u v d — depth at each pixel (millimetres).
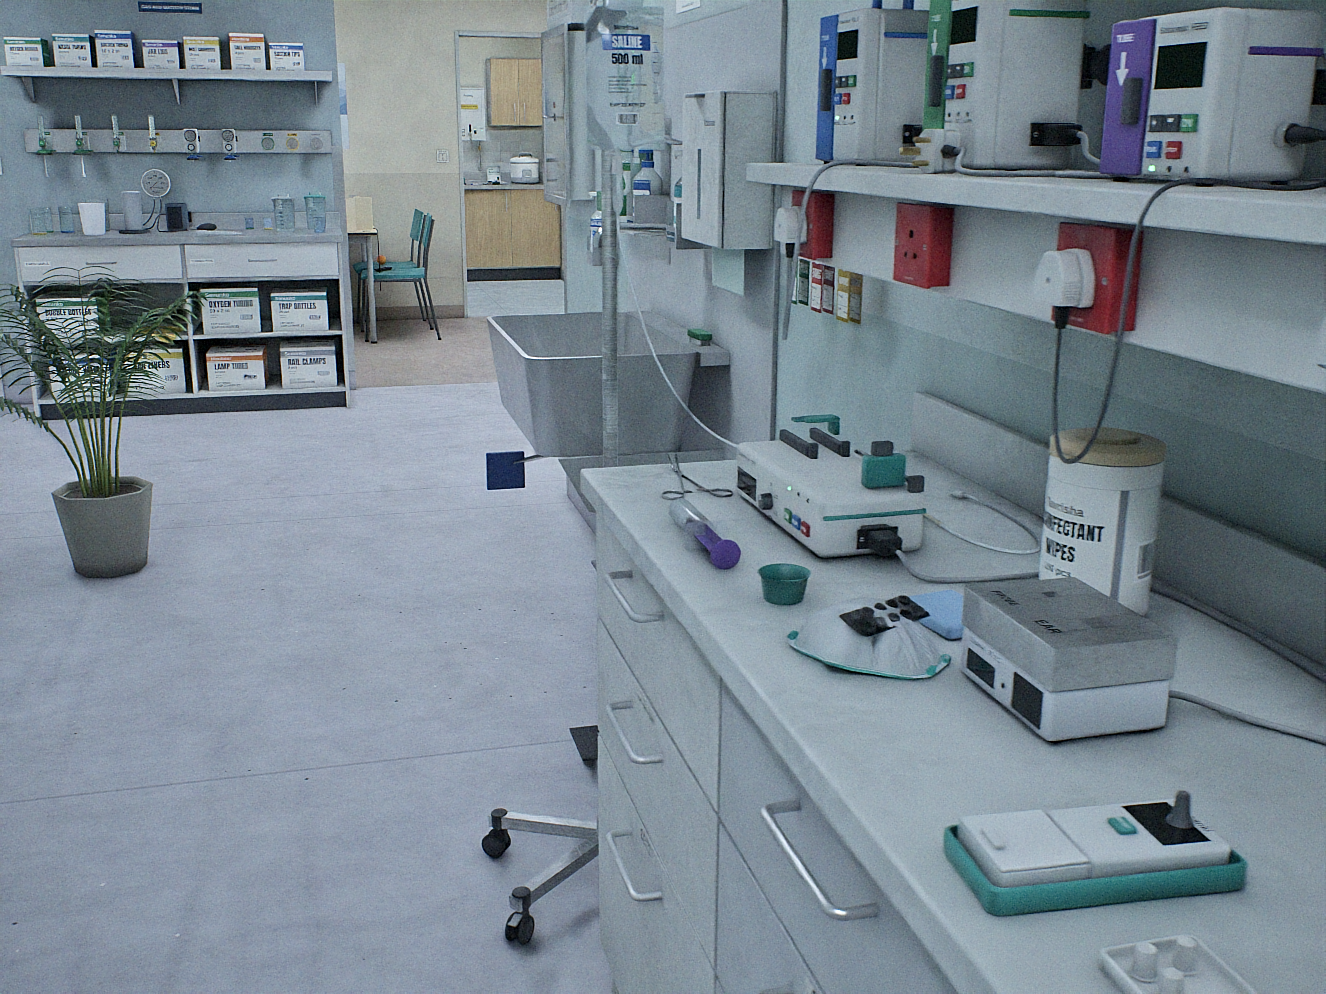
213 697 3254
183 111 6571
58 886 2437
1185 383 1387
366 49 9284
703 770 1402
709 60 2909
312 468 5474
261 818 2682
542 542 4500
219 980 2170
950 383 1908
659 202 3293
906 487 1503
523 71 12213
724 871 1347
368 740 3028
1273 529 1270
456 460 5620
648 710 1639
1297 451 1232
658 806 1620
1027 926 798
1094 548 1267
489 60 12155
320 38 6644
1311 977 751
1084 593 1129
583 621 3774
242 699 3244
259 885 2444
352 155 9444
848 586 1396
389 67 9353
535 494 5098
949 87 1377
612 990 2107
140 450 5767
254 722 3118
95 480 4117
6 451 5737
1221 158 1027
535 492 5126
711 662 1272
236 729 3081
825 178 1540
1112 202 989
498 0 9423
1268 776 986
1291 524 1246
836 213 1632
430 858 2537
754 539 1557
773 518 1603
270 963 2215
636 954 1806
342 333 6567
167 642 3603
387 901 2395
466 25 9412
